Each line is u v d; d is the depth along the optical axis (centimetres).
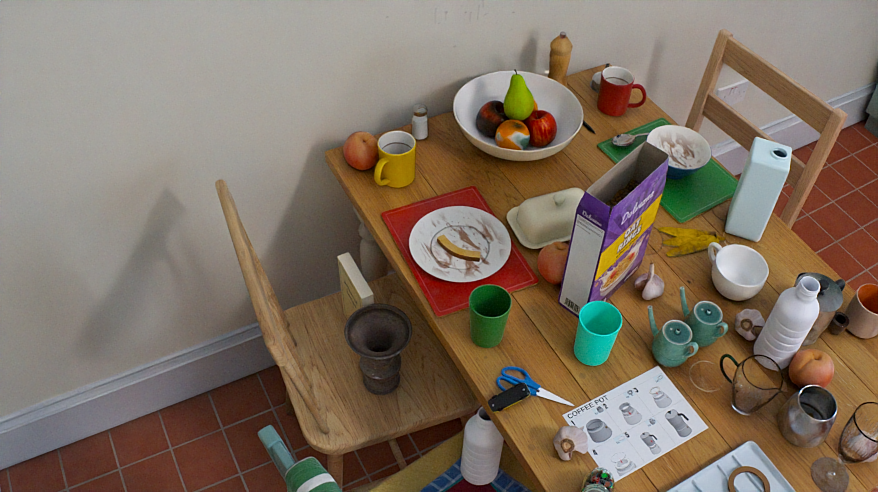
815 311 126.5
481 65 189.9
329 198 194.7
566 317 145.7
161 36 143.9
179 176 167.6
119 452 203.1
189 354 204.6
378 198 166.7
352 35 165.9
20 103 137.5
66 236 162.4
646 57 218.2
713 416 130.8
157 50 145.4
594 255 132.8
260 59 158.6
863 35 271.6
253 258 154.4
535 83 183.6
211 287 194.7
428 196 167.4
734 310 147.1
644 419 130.4
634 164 140.4
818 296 134.4
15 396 184.8
